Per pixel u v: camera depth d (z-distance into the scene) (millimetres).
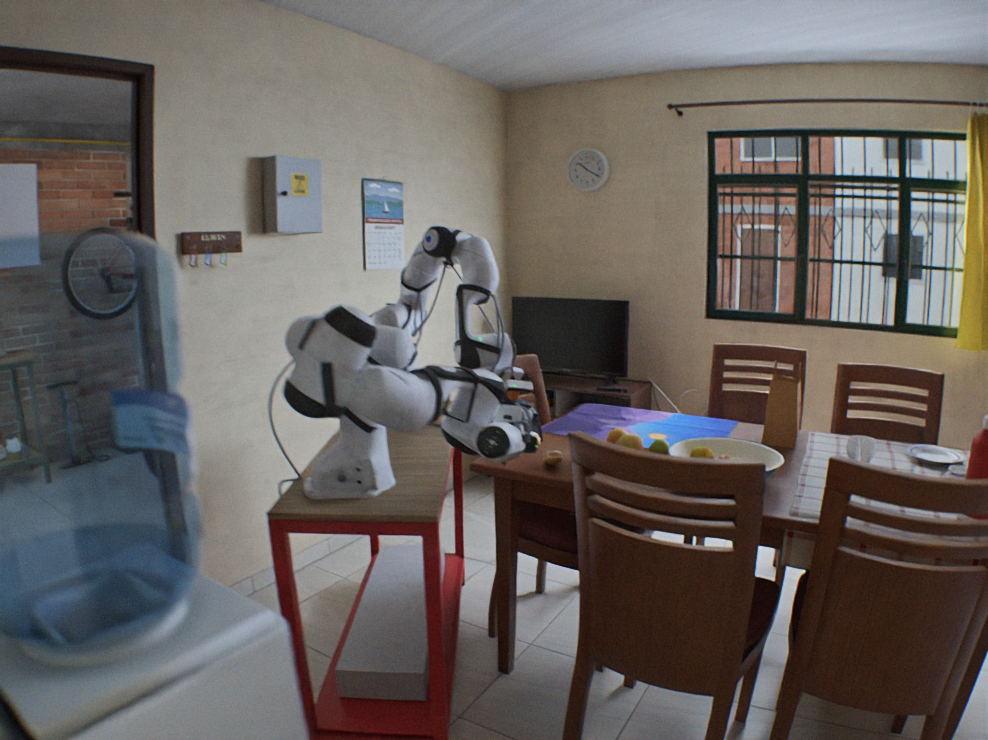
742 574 1152
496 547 1854
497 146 3679
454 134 3297
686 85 3109
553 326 3572
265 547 2488
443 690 1421
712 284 3299
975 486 877
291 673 650
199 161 2027
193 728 537
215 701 560
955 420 2667
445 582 2272
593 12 2353
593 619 1408
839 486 1062
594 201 3547
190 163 1998
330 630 2195
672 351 3468
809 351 3045
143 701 495
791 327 3076
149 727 493
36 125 3577
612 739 1615
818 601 1173
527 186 3761
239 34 2062
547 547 1941
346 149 2636
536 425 1779
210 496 2235
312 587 2506
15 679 468
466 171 3433
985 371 2542
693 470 1078
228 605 641
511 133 3745
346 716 1533
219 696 564
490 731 1673
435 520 1324
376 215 2836
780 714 1270
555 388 3436
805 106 2796
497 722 1712
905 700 1085
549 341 3604
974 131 2296
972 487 879
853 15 2042
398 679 1591
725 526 1117
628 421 2190
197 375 2142
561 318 3535
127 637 560
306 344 1091
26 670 485
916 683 1068
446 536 3010
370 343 1098
